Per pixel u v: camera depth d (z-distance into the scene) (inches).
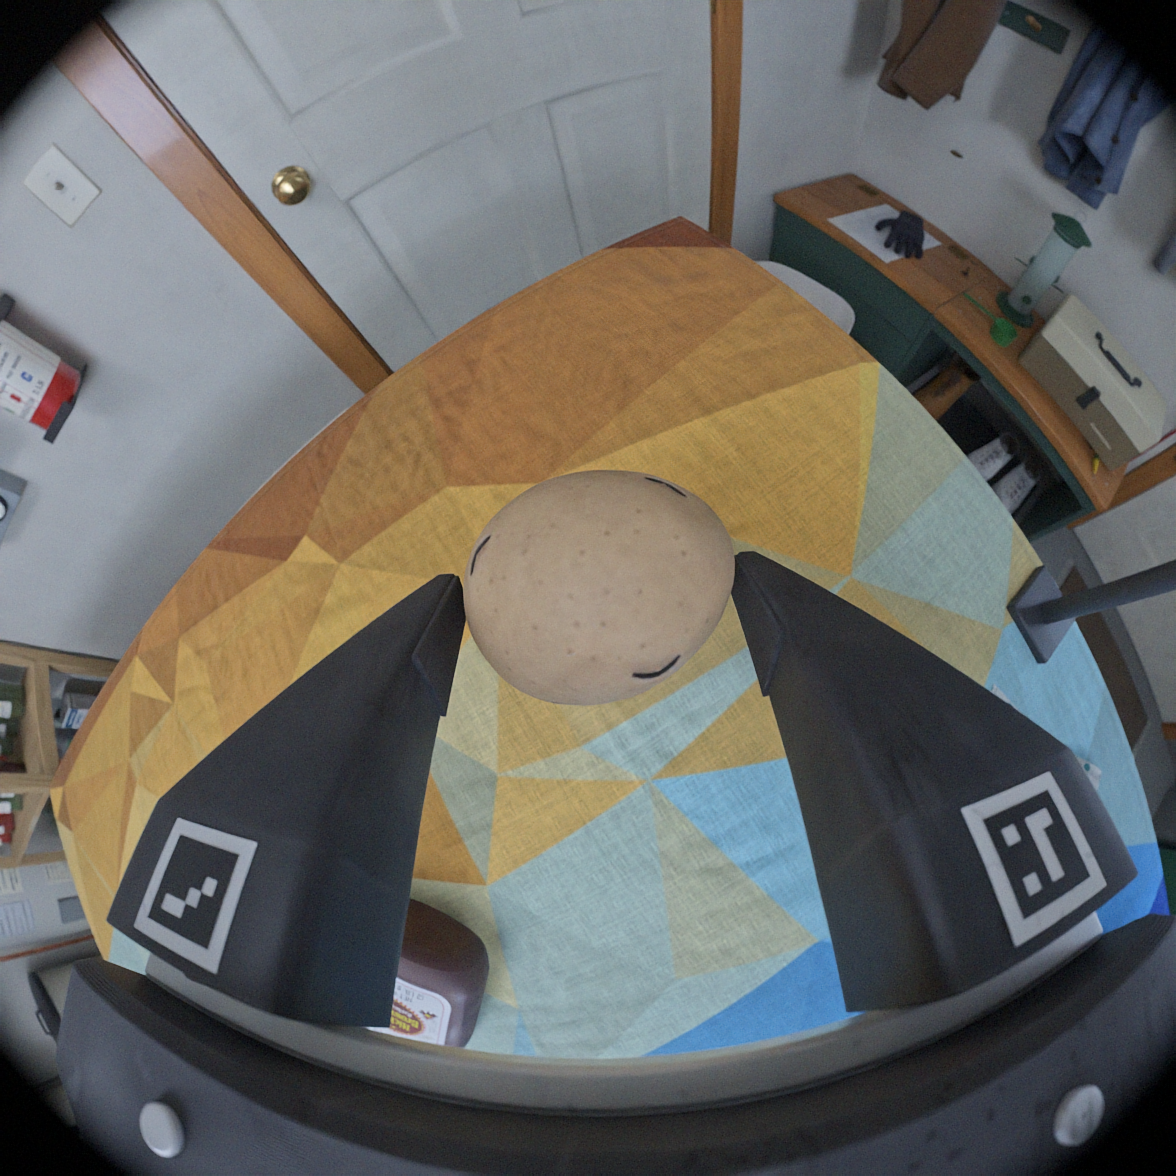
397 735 2.57
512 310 15.41
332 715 2.37
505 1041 9.30
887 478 11.67
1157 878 5.69
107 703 15.19
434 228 23.81
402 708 2.69
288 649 13.52
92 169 6.04
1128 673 30.74
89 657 28.44
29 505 15.21
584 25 13.58
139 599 30.04
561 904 10.38
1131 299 15.37
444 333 32.85
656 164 26.83
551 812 11.06
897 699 2.09
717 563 3.08
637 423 13.30
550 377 14.25
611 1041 8.95
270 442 29.93
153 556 28.41
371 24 9.04
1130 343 18.00
